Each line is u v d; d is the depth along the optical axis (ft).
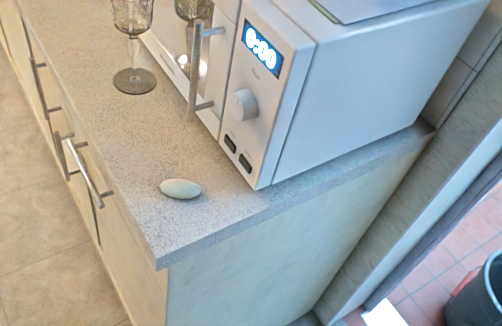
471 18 2.087
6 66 6.839
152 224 2.014
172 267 2.078
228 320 3.348
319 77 1.730
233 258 2.440
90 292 4.772
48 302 4.634
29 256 4.925
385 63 1.943
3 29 5.624
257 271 2.856
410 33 1.873
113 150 2.258
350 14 1.700
